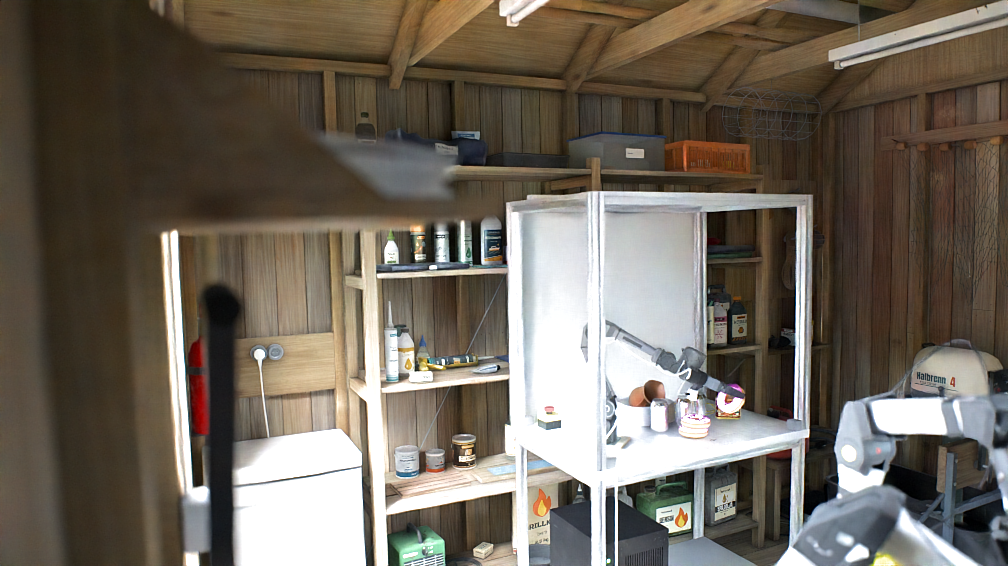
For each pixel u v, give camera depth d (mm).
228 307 514
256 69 2711
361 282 2549
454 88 3012
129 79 394
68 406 389
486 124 3137
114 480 402
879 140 3704
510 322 2611
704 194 2223
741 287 3762
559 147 3301
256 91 424
